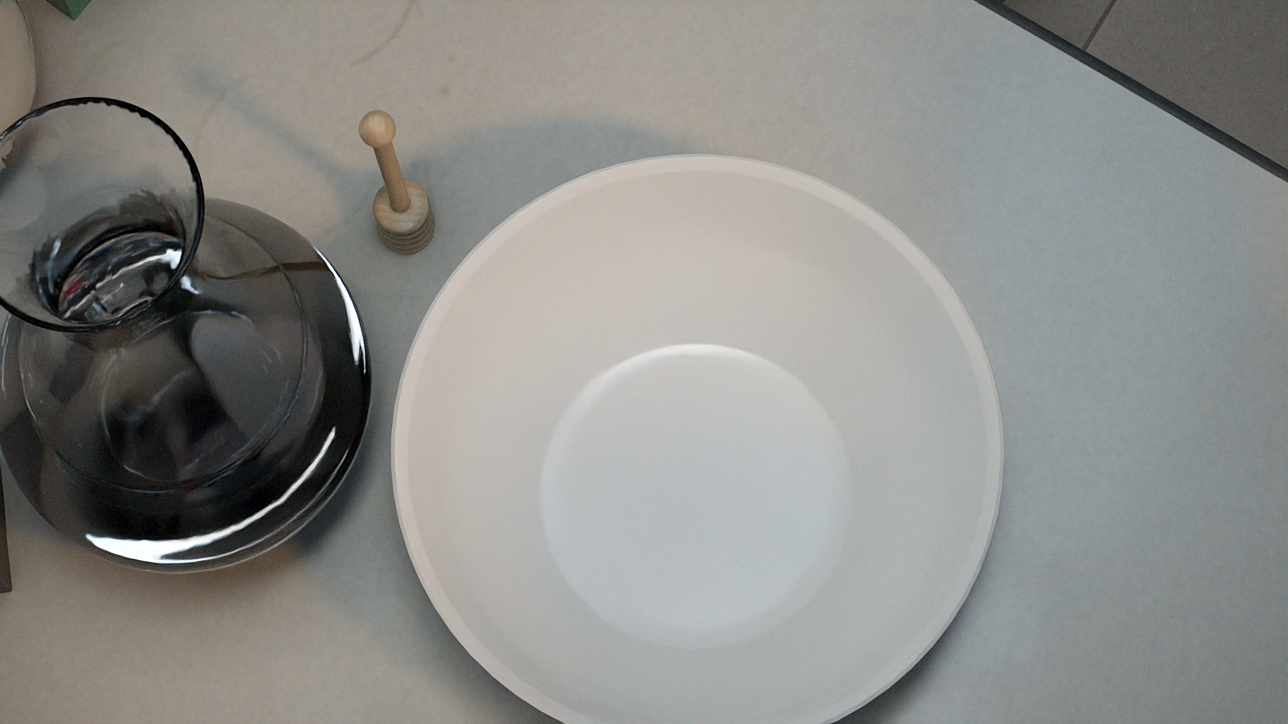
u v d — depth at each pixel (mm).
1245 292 1081
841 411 1053
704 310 1057
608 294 1047
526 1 1112
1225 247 1086
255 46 1107
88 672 1044
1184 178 1093
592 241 1032
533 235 1013
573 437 1055
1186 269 1084
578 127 1098
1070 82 1103
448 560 994
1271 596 1051
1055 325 1078
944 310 1000
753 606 1039
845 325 1042
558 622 1022
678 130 1098
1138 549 1056
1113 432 1067
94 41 1108
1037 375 1073
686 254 1044
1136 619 1049
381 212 1062
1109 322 1078
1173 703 1041
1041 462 1064
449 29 1109
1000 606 1050
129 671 1045
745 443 1055
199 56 1106
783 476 1051
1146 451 1065
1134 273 1083
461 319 1009
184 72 1105
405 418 988
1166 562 1054
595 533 1046
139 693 1042
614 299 1049
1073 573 1054
